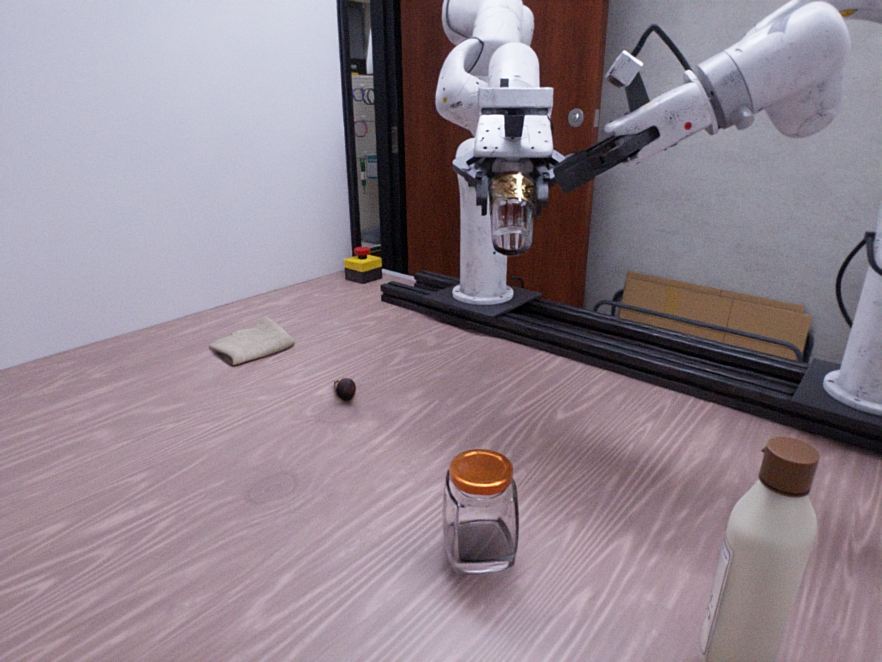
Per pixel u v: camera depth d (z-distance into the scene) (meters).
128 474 0.700
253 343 1.027
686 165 2.002
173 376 0.948
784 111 0.617
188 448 0.753
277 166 1.296
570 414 0.831
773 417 0.807
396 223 2.706
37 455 0.736
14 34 0.874
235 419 0.821
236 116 1.192
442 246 2.524
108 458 0.731
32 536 0.597
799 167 1.781
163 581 0.543
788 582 0.399
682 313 2.108
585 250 2.073
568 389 0.902
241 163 1.227
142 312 1.138
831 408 0.750
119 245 1.074
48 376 0.948
